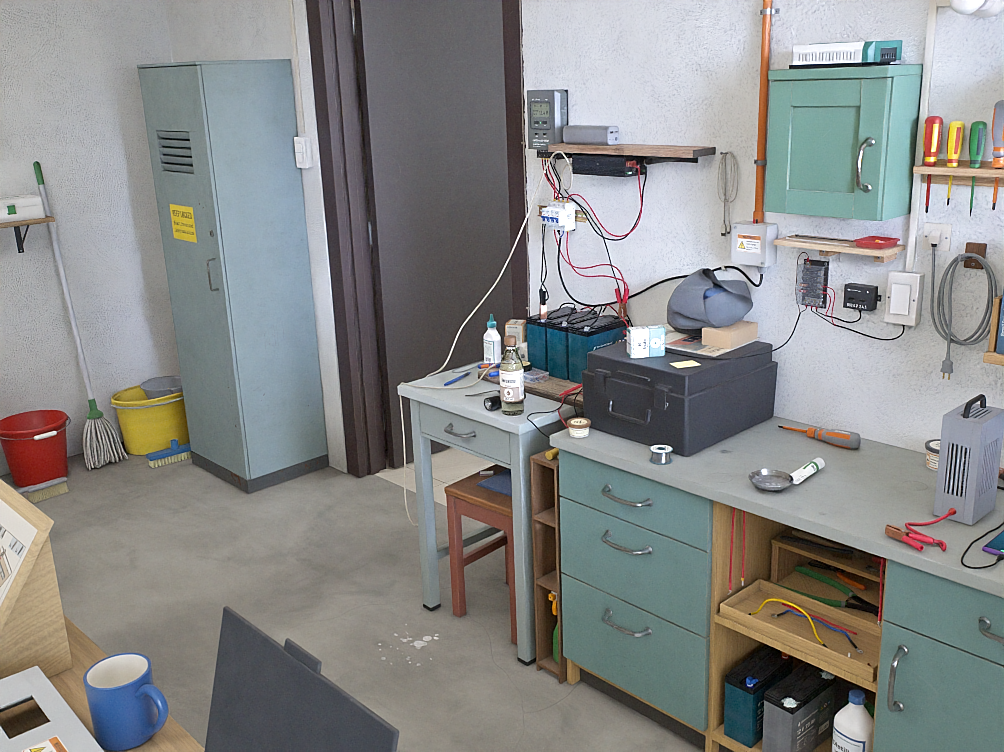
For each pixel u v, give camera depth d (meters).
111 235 4.550
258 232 3.920
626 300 2.866
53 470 4.287
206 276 3.951
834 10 2.251
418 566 3.456
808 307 2.466
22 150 4.228
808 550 2.360
